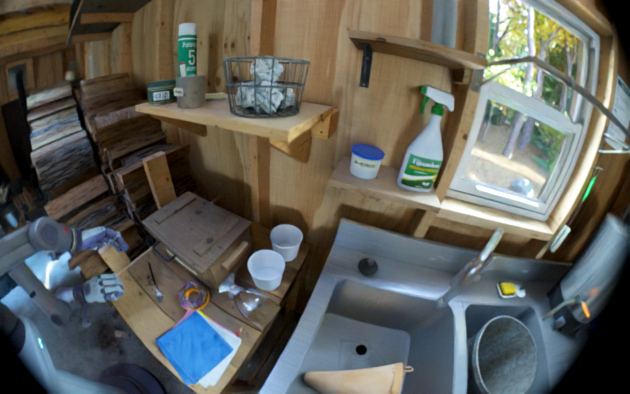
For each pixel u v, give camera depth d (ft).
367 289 1.667
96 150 2.615
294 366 0.932
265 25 1.680
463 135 1.268
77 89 2.301
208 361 0.960
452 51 0.894
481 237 1.686
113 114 2.048
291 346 1.089
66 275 2.440
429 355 1.086
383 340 1.692
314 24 1.678
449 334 1.036
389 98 1.689
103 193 2.108
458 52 0.877
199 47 2.329
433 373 0.837
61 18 2.245
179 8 2.197
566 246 0.933
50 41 3.217
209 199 3.563
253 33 1.676
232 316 1.458
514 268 1.230
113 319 2.245
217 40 2.174
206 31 2.182
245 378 2.092
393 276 1.719
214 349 1.078
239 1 1.844
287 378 0.837
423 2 1.180
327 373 1.242
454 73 1.296
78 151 1.924
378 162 1.594
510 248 1.503
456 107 1.353
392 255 1.900
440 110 1.225
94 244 1.055
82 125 3.226
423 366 1.038
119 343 1.822
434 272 1.694
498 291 1.199
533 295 0.918
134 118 2.285
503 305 1.029
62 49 4.675
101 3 1.626
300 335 1.184
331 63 1.782
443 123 1.542
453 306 1.253
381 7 1.365
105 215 1.840
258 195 2.488
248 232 2.039
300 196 2.574
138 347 1.968
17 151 3.312
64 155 1.682
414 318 1.595
